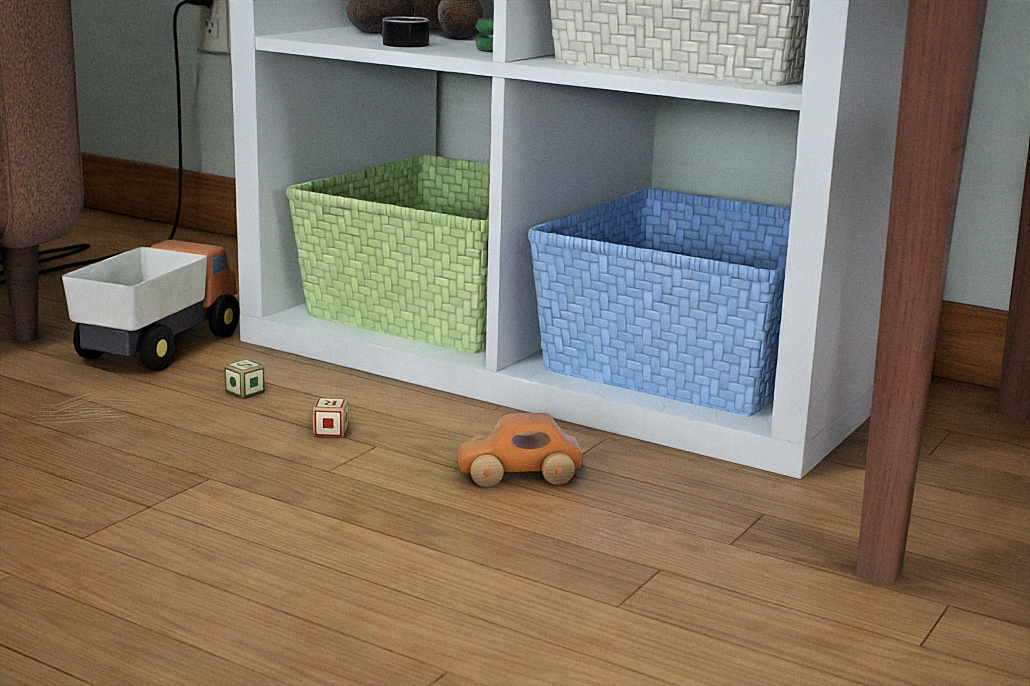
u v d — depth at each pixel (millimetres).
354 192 1896
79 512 1347
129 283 1817
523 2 1546
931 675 1111
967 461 1530
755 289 1473
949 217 1162
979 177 1710
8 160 1677
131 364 1751
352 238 1745
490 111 2054
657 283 1534
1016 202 1695
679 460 1510
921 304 1170
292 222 1836
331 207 1746
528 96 1592
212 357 1785
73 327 1885
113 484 1410
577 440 1555
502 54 1535
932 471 1501
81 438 1522
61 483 1409
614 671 1103
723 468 1493
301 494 1400
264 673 1086
